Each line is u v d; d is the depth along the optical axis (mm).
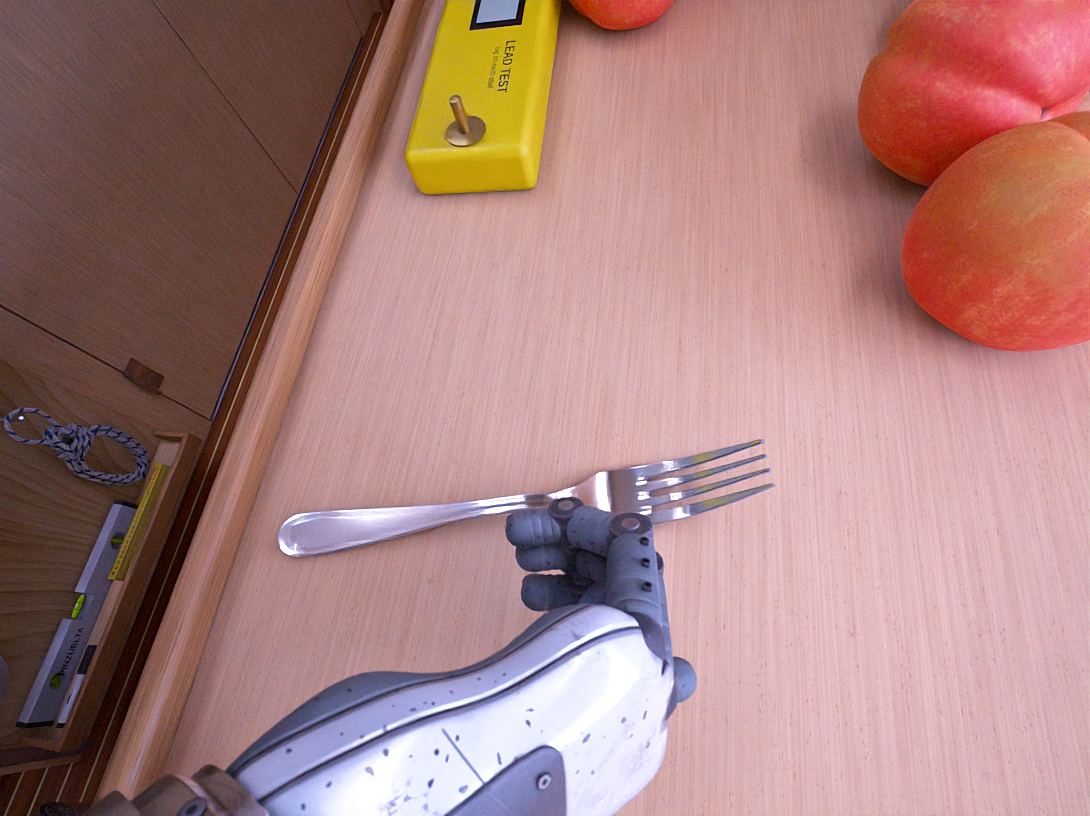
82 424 1065
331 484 258
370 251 314
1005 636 192
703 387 247
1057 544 200
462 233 308
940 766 180
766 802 184
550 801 107
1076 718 180
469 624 223
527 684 110
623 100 330
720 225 282
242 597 243
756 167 293
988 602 197
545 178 315
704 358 253
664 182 299
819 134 295
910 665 193
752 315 258
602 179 307
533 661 114
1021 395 224
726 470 212
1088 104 275
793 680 197
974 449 218
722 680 200
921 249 214
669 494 224
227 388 1426
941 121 222
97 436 1095
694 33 344
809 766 186
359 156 328
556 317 275
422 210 320
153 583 1238
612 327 268
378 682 107
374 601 233
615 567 148
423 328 286
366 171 337
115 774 204
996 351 233
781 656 200
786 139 297
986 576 200
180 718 224
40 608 1009
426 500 247
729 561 216
